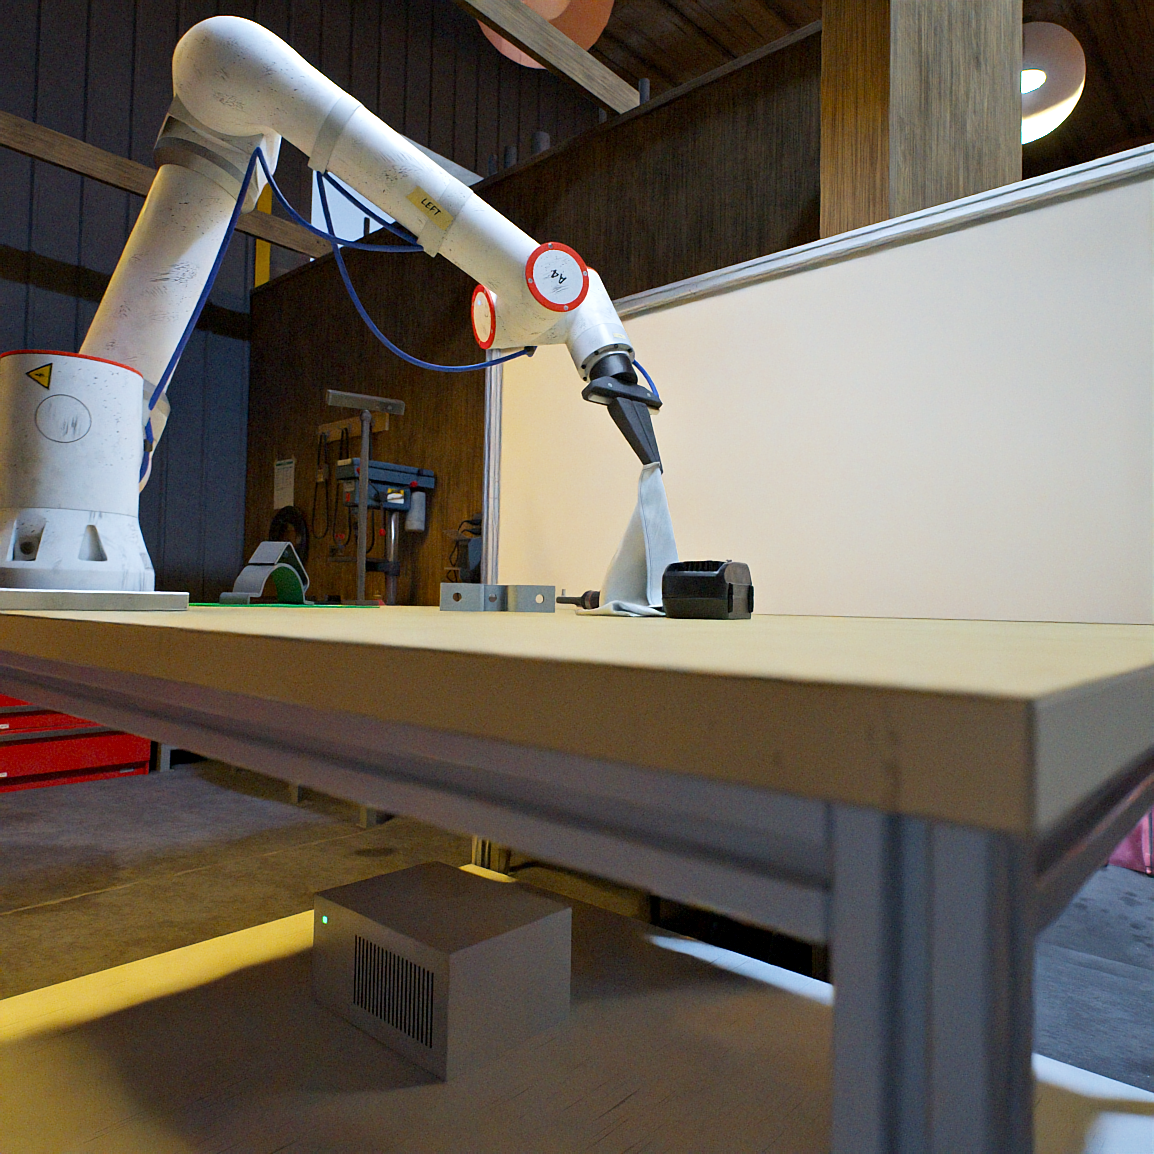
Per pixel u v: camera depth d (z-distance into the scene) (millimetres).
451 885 1441
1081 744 185
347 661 306
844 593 1537
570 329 1094
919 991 185
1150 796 325
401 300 4134
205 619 539
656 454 1041
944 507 1425
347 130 870
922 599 1443
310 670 323
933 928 176
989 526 1376
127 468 785
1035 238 1346
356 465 3562
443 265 3926
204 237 939
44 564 719
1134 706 239
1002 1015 173
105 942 2146
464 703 262
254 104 855
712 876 212
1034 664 247
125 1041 1244
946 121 1875
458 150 6430
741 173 2869
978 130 2058
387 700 289
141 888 2545
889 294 1502
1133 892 2689
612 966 1535
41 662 569
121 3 4607
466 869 2072
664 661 228
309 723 340
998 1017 171
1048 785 163
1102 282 1281
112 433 767
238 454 5092
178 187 923
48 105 4337
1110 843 263
